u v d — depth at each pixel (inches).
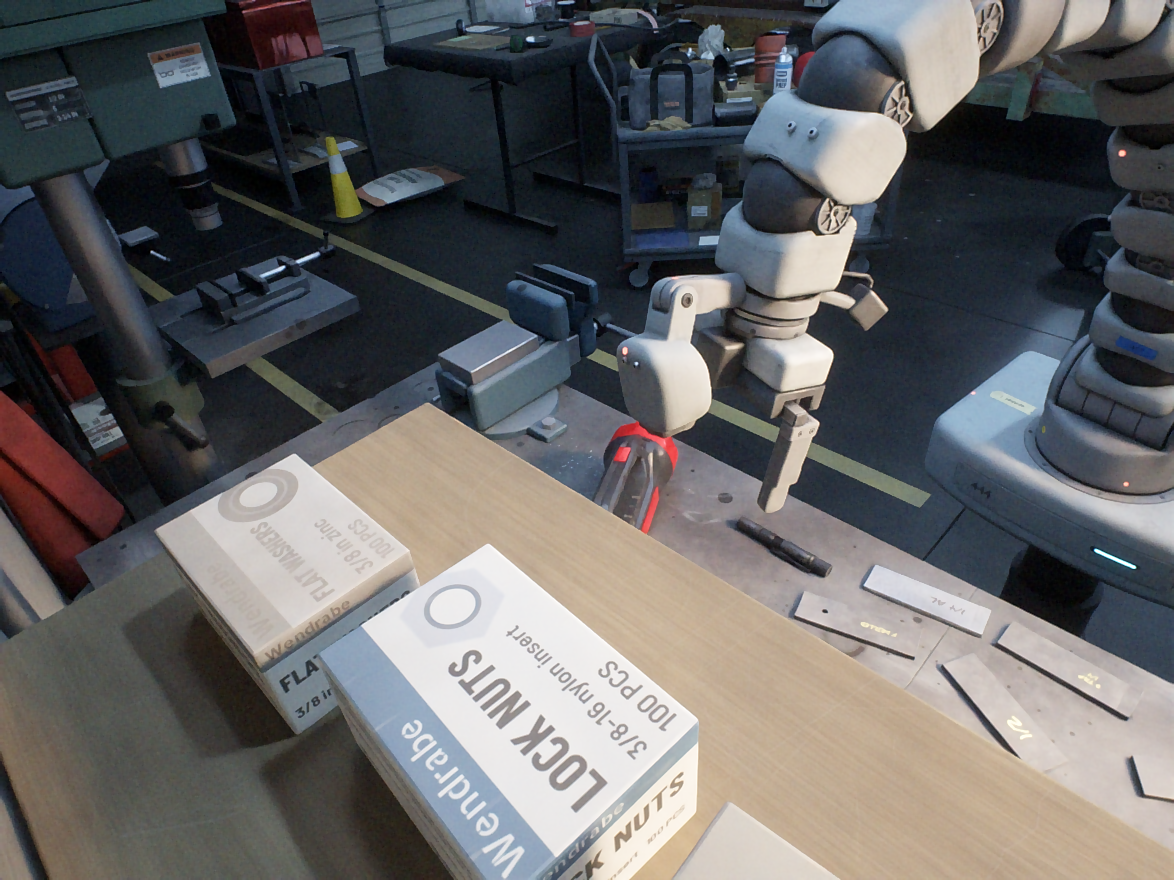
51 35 35.86
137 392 48.39
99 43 38.66
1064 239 125.34
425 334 128.52
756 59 116.79
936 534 83.19
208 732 10.28
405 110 254.01
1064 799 8.66
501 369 43.51
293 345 129.21
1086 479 34.13
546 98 251.38
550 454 42.95
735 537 36.68
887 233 124.22
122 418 72.05
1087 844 8.25
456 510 13.49
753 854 6.20
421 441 15.21
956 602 32.24
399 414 47.33
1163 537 31.71
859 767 9.19
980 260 134.36
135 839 9.15
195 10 39.80
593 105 239.38
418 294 140.98
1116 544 33.00
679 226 136.85
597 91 253.55
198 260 163.29
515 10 157.22
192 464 53.21
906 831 8.54
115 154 41.15
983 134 189.08
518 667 8.41
